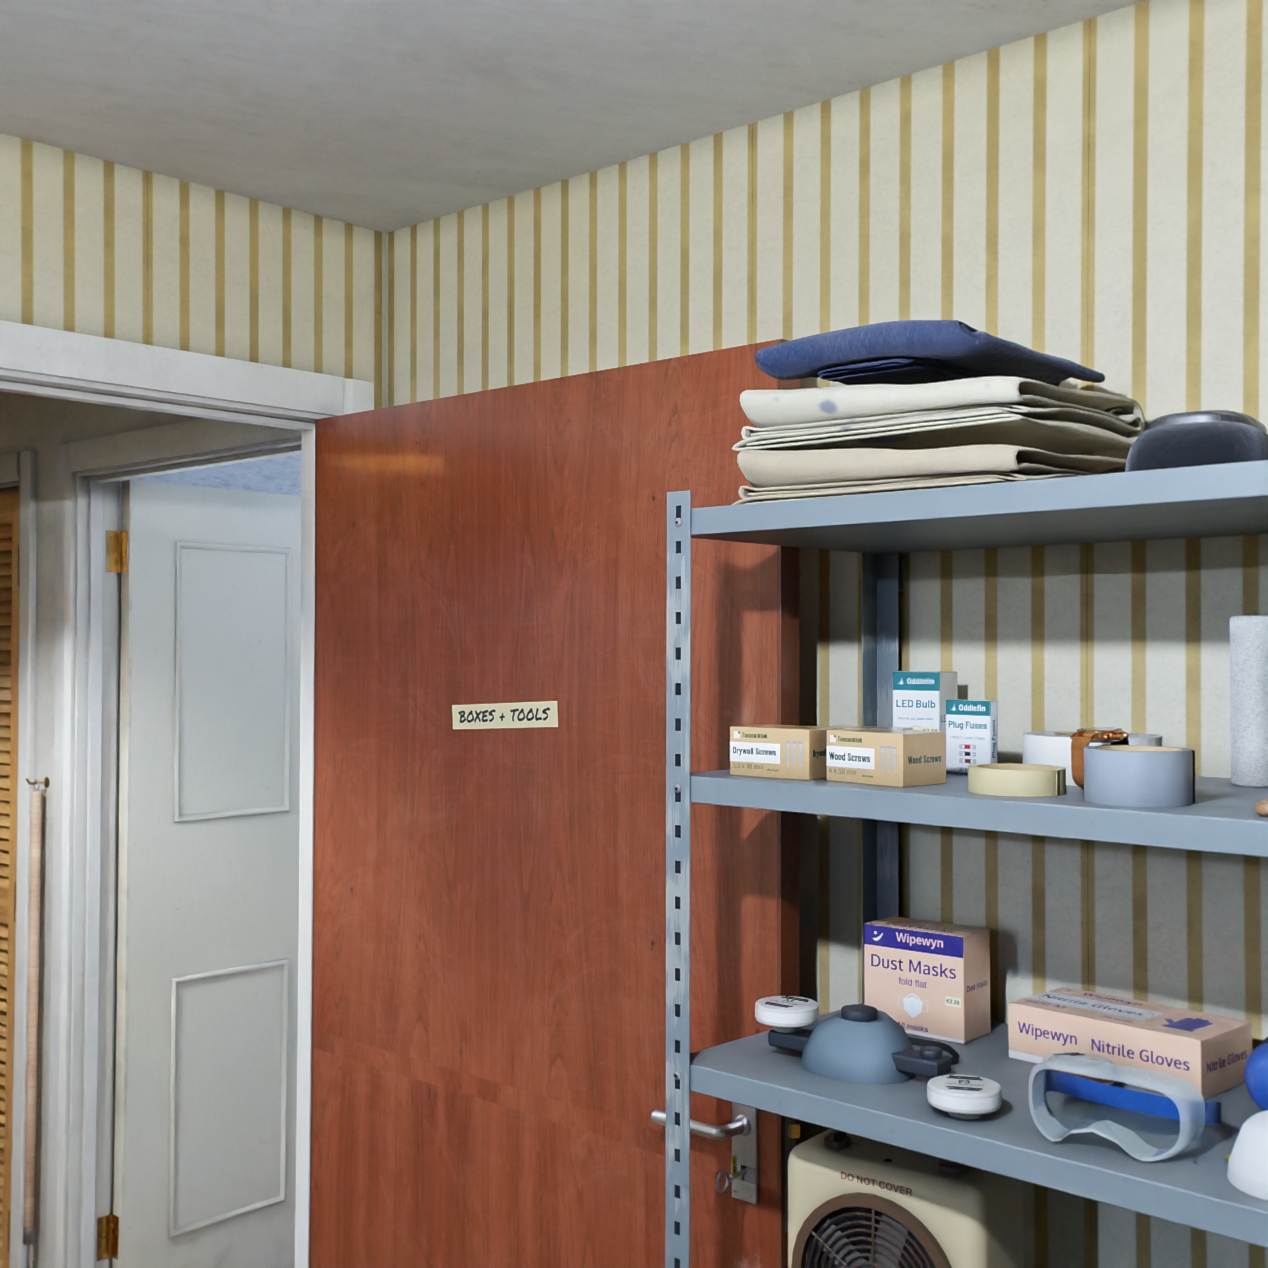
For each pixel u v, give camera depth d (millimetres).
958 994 1787
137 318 2429
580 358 2442
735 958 2006
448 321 2668
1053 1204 1867
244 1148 3852
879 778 1582
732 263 2228
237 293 2562
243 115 2187
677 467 2085
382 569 2532
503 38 1908
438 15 1841
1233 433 1398
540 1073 2258
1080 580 1848
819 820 2110
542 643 2265
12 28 1895
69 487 3583
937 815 1477
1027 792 1469
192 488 3752
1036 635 1888
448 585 2415
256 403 2574
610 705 2168
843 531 1643
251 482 4019
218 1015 3798
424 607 2456
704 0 1796
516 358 2546
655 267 2332
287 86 2074
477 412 2371
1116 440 1674
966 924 1951
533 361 2518
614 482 2166
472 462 2378
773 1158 1960
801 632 2135
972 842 1946
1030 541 1788
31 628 3712
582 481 2211
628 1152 2135
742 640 2003
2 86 2089
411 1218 2460
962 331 1520
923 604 1999
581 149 2323
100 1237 3619
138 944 3641
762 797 1625
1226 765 1726
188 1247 3738
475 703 2368
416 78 2041
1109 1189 1356
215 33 1901
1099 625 1831
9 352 2261
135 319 2427
